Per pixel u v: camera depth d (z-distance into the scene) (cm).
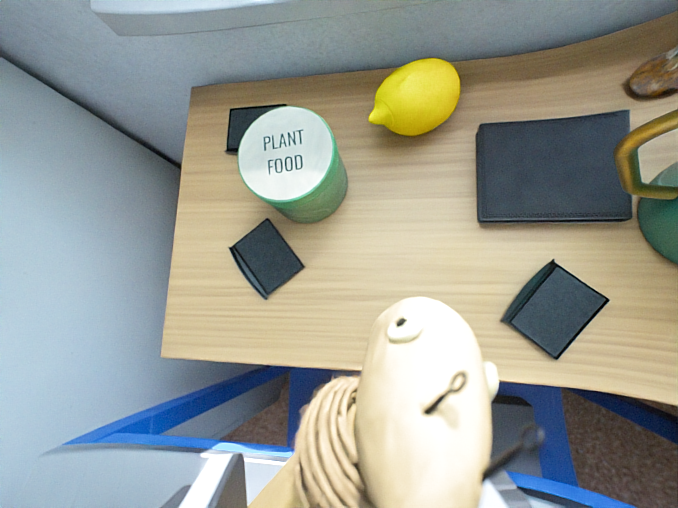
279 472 9.1
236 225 37.5
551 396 94.3
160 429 48.1
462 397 5.2
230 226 37.6
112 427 42.3
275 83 39.4
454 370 5.6
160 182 61.9
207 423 77.1
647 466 108.0
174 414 51.0
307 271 35.2
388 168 35.3
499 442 85.9
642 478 107.9
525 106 33.8
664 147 31.1
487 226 32.6
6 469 42.5
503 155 31.7
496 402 88.3
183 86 44.1
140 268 57.4
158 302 61.6
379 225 34.5
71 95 48.0
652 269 29.7
